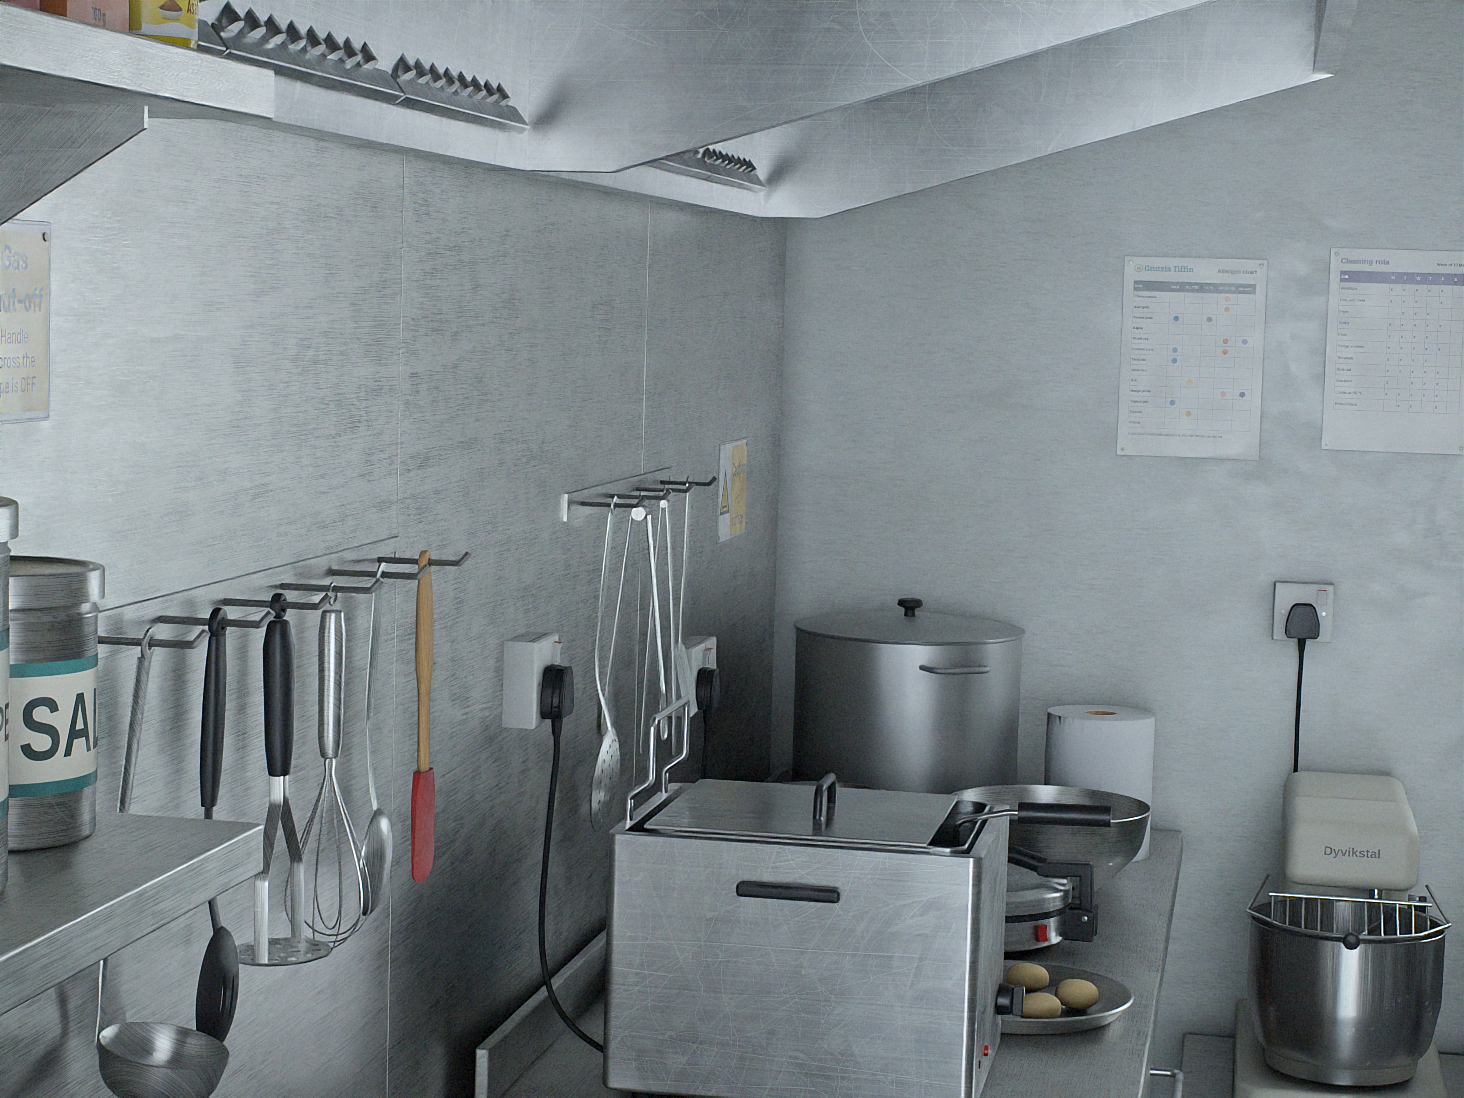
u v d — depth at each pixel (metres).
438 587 2.466
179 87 1.202
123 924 1.184
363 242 2.217
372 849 2.157
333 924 2.223
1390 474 4.012
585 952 2.978
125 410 1.768
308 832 2.074
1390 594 4.026
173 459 1.850
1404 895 3.762
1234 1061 3.710
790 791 2.805
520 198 2.675
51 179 1.246
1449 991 4.057
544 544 2.827
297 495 2.093
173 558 1.858
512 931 2.773
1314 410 4.026
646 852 2.596
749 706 4.034
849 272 4.144
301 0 1.936
